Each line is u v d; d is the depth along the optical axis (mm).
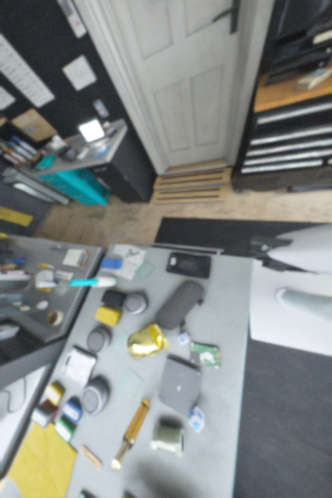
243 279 485
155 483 368
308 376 879
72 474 434
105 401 461
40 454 481
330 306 305
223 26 763
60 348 612
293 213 1290
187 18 763
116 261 664
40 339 592
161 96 1129
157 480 369
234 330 437
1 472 516
